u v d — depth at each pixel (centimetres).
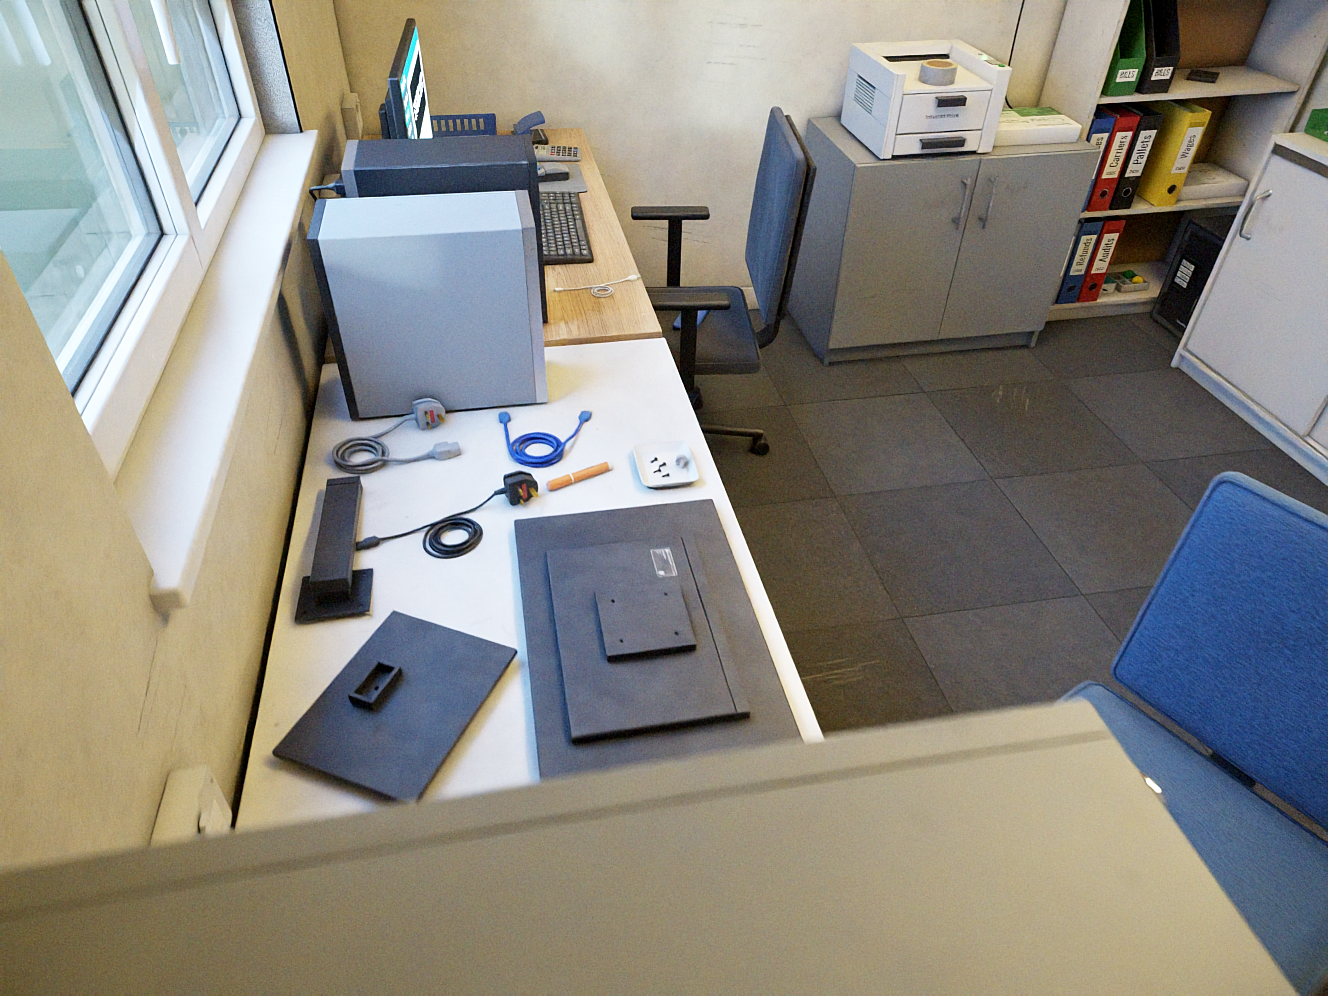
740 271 351.0
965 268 311.3
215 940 35.8
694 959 35.5
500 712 116.8
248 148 181.6
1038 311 328.3
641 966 35.2
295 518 145.8
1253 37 330.5
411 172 171.5
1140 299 356.2
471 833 39.5
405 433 164.6
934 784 41.7
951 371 326.3
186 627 100.0
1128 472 281.0
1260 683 135.4
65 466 77.2
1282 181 280.8
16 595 67.9
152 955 35.4
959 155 289.2
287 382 158.5
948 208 296.1
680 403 173.9
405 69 200.7
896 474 278.3
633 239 334.7
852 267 302.7
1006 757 42.9
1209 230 326.4
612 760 109.1
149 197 129.0
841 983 34.9
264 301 139.0
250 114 190.9
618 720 111.9
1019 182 295.2
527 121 287.5
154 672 90.5
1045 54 321.7
